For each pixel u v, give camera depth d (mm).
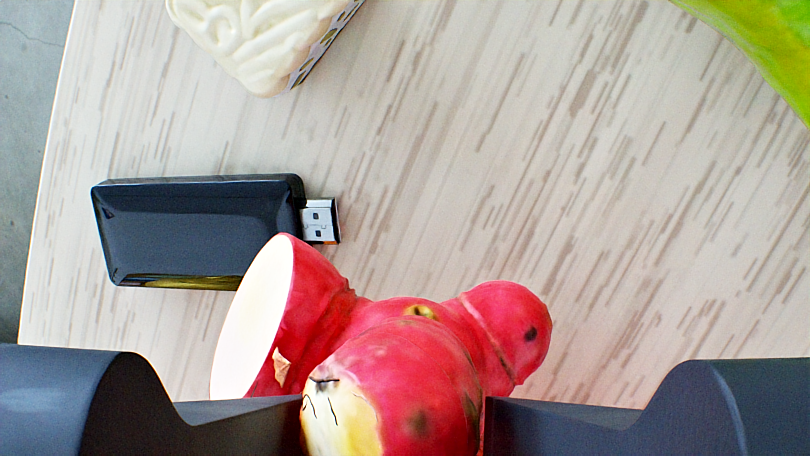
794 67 156
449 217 237
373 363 95
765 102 201
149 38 243
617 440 71
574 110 216
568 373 245
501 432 113
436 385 95
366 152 237
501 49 215
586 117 215
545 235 231
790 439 50
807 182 205
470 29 215
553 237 231
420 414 92
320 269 133
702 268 222
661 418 62
